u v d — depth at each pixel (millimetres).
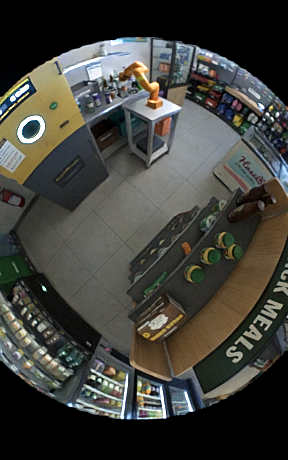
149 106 905
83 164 1142
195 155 1752
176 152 1758
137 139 1799
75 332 1119
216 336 257
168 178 1701
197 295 437
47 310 1071
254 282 294
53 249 1602
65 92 412
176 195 1668
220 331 262
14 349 414
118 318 1476
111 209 1657
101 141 1424
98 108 911
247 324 203
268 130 1157
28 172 690
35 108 362
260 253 353
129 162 1741
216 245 445
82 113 909
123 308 1495
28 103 290
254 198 365
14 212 1429
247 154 960
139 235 1611
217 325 293
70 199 1395
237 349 161
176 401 588
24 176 680
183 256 662
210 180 1695
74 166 1065
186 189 1678
